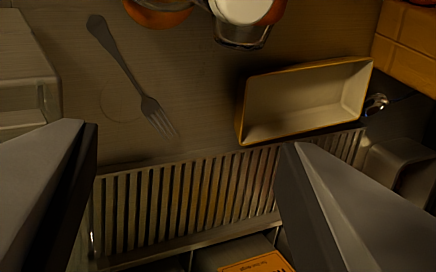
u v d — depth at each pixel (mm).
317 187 64
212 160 634
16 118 255
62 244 53
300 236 62
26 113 261
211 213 669
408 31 623
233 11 234
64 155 59
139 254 622
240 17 237
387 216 56
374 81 725
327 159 71
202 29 532
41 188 50
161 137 578
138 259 615
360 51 677
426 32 599
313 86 659
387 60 663
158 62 525
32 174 53
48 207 53
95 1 459
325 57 649
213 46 551
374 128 785
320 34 623
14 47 333
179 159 592
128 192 580
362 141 759
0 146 59
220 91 588
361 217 54
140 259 616
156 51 518
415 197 856
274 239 741
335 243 55
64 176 59
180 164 595
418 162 838
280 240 750
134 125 551
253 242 708
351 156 767
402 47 636
